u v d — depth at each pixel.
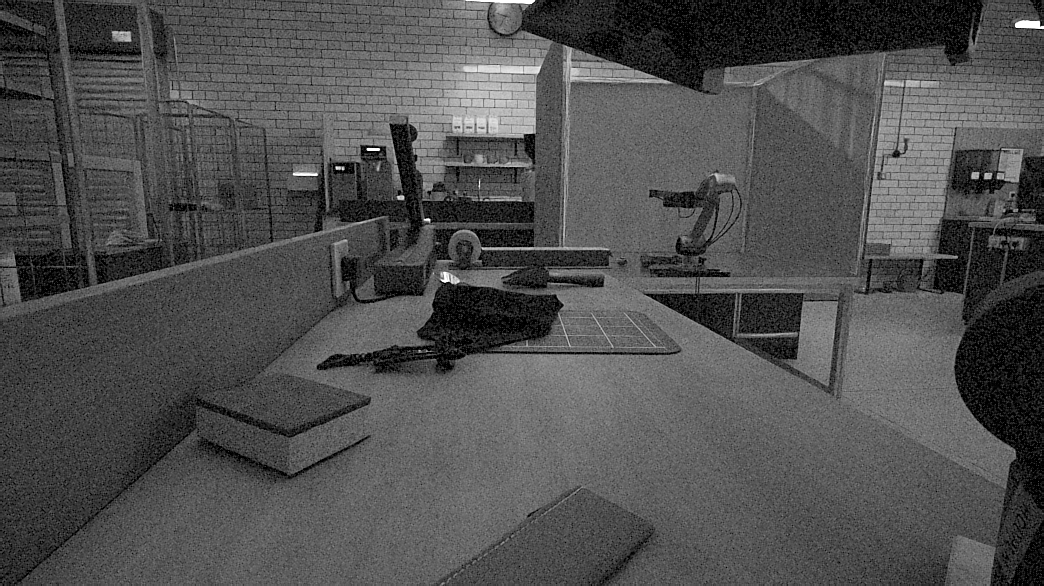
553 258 1.294
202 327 0.398
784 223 2.750
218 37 5.181
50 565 0.244
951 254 6.221
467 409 0.428
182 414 0.369
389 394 0.459
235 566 0.245
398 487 0.312
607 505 0.276
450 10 5.368
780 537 0.269
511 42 5.481
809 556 0.255
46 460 0.249
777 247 2.825
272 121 5.359
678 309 3.382
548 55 2.387
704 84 0.316
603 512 0.270
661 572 0.243
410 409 0.427
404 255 0.993
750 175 3.097
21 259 2.849
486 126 5.592
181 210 3.922
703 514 0.288
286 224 5.537
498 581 0.220
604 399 0.452
